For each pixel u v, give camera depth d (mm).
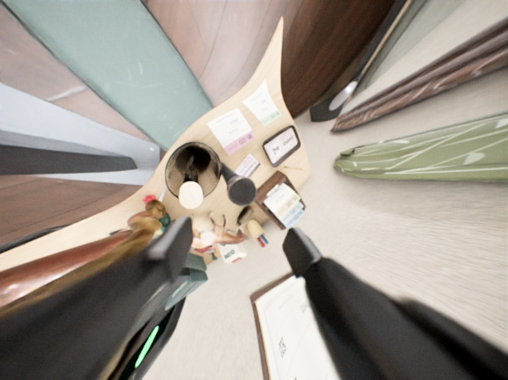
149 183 213
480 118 303
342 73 1039
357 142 456
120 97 275
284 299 274
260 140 320
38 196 653
